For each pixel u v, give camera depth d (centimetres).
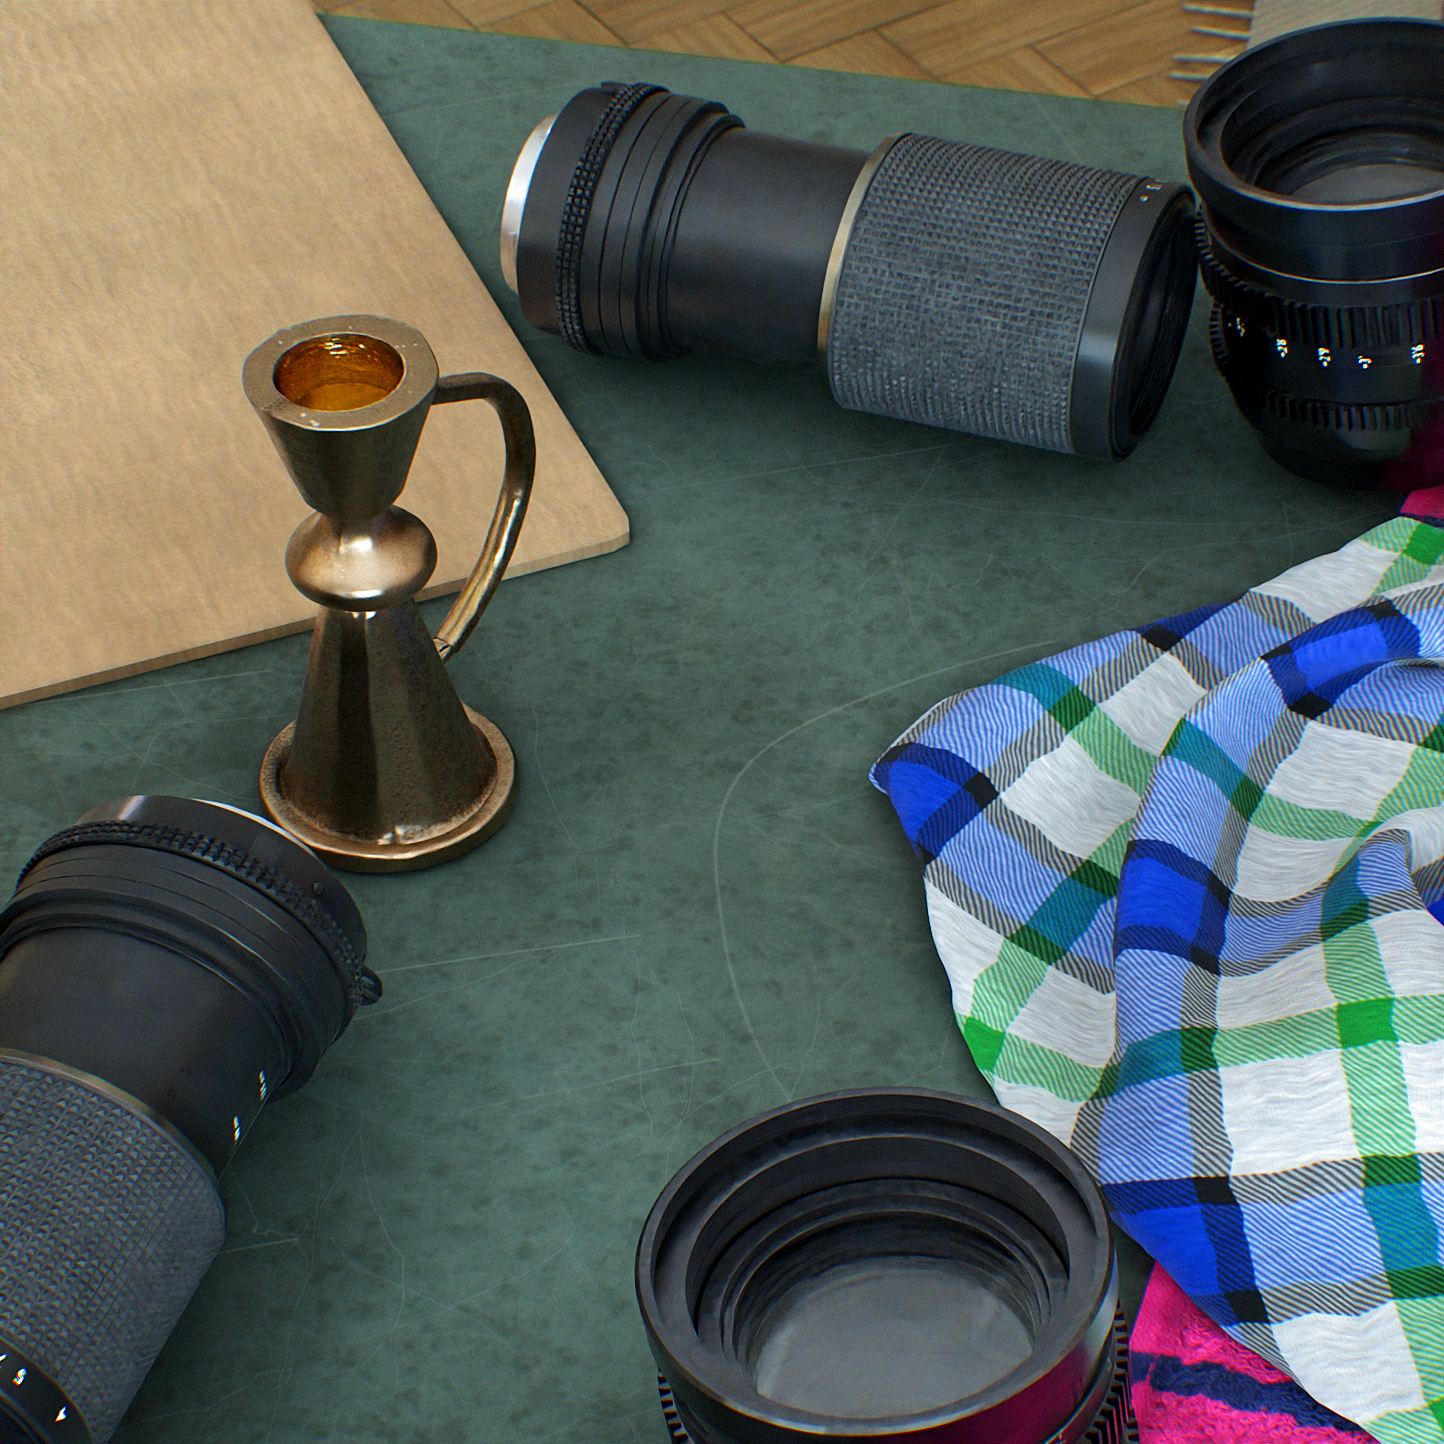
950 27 228.9
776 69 100.9
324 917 74.1
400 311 93.6
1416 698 82.6
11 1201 67.8
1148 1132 74.0
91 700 85.2
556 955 79.8
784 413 91.5
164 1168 69.7
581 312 89.5
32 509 88.8
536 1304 73.8
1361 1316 71.3
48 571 87.4
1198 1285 72.4
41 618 86.4
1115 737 83.0
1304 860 80.2
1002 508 89.1
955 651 85.9
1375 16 228.0
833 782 83.1
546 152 88.8
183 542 88.1
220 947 72.6
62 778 83.5
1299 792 81.8
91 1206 68.4
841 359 87.7
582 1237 74.8
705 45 228.0
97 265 95.0
